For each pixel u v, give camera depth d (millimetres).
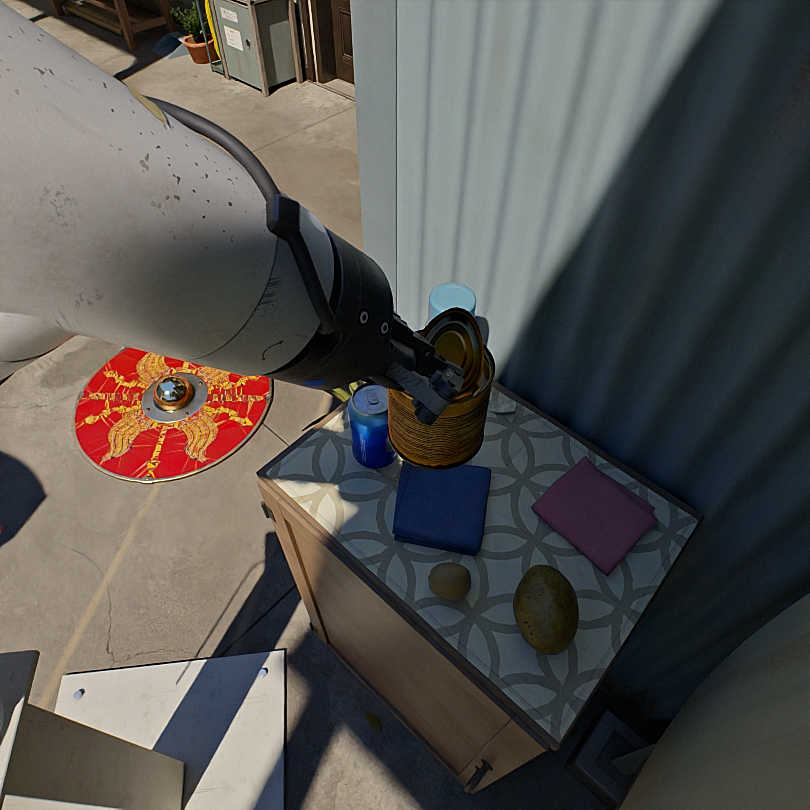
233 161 193
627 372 709
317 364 247
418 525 701
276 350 220
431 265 843
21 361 189
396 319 300
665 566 687
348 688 1318
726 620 850
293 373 248
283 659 1344
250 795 1170
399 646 791
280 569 1499
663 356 662
